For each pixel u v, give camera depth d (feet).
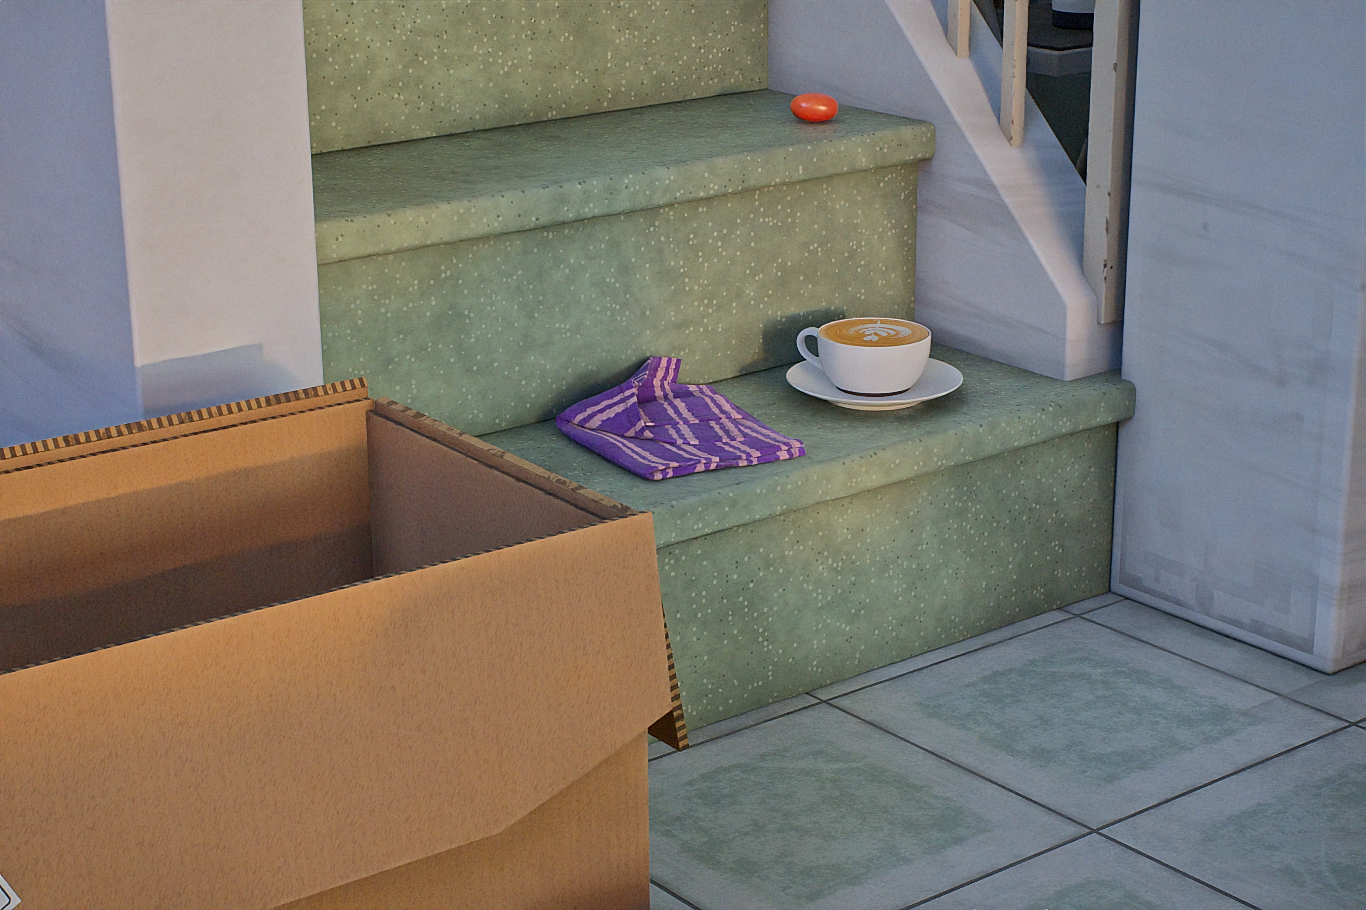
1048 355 7.198
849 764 6.301
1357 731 6.470
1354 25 6.306
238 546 5.033
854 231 7.378
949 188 7.385
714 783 6.201
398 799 4.131
